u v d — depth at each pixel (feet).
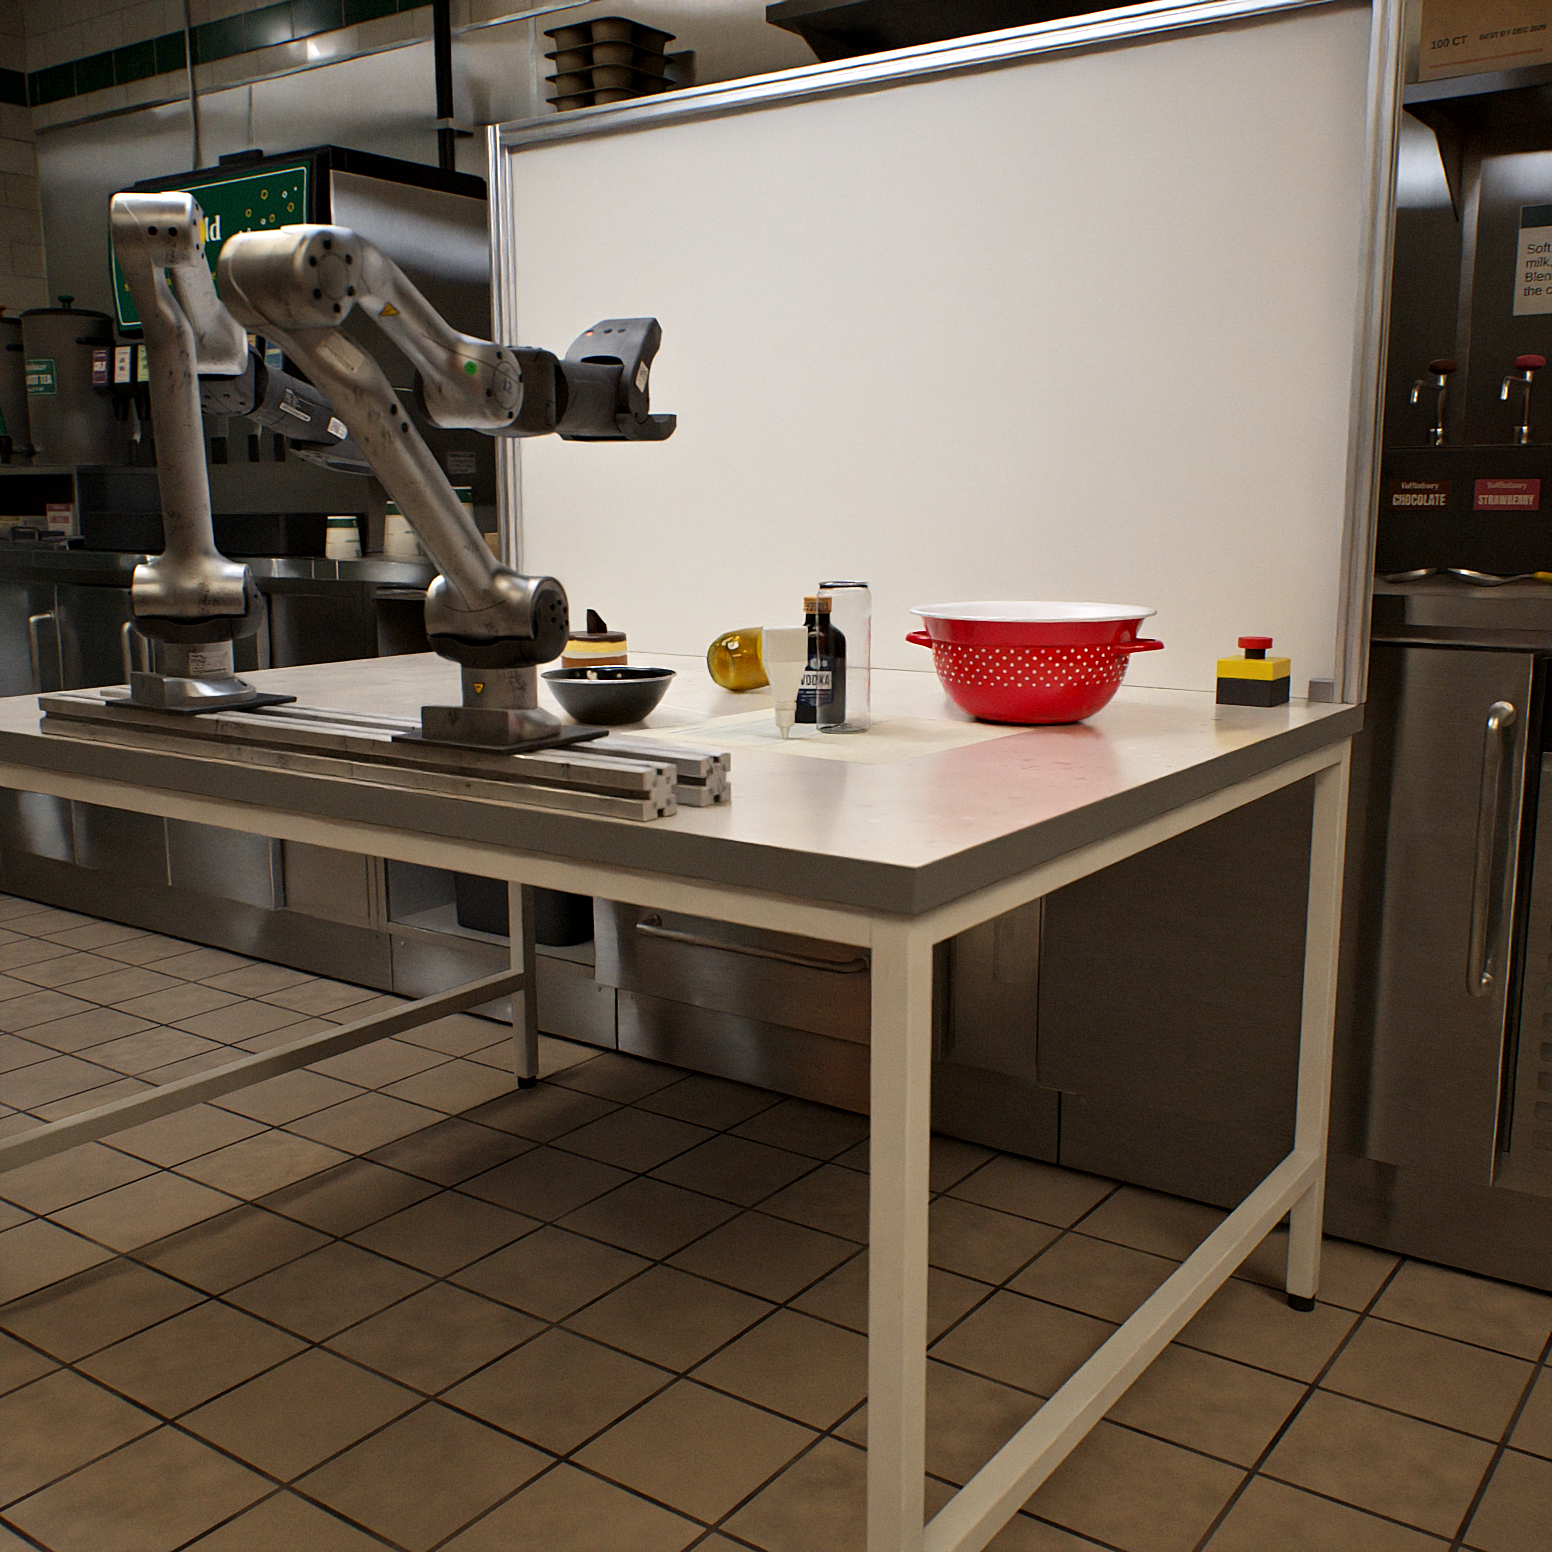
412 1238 7.461
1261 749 5.428
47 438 14.402
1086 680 5.621
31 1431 5.928
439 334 4.096
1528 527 7.852
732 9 11.117
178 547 5.210
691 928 9.088
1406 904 6.691
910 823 4.063
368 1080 9.482
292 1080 9.487
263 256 3.561
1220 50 6.357
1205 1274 5.609
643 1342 6.538
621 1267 7.175
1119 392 6.798
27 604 12.625
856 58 7.183
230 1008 10.826
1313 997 6.544
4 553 12.568
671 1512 5.445
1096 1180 8.070
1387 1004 6.796
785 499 7.860
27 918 13.158
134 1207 7.796
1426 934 6.661
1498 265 8.558
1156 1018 7.425
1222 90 6.375
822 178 7.484
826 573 7.783
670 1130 8.722
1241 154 6.367
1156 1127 7.815
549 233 8.488
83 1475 5.660
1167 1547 5.256
